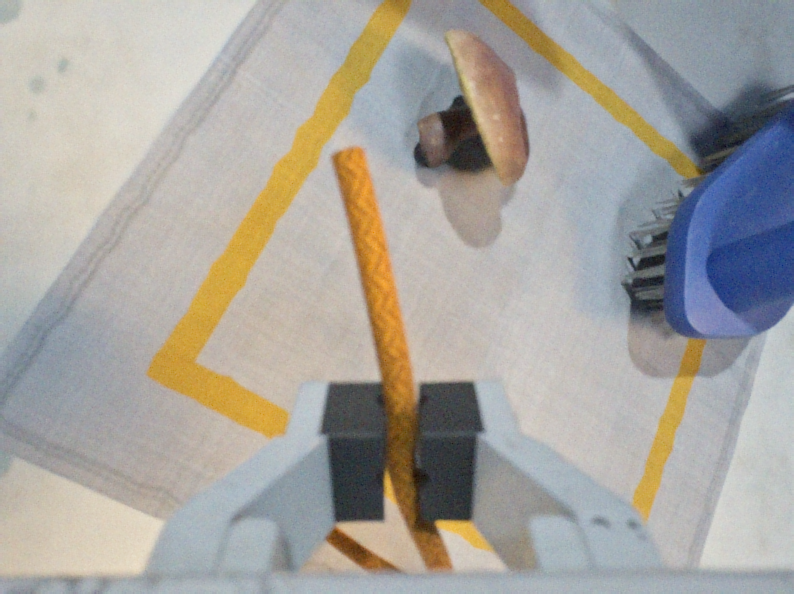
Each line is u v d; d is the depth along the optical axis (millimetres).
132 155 176
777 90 278
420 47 218
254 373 182
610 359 236
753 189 225
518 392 218
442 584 51
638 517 67
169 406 171
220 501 71
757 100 292
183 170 180
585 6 253
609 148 249
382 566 156
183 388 173
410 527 102
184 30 186
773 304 222
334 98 202
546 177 234
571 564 61
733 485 257
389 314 88
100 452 163
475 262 217
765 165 229
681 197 240
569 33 248
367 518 92
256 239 186
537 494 74
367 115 206
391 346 89
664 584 51
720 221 215
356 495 90
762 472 264
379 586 51
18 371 157
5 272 160
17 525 155
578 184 240
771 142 232
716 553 248
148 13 182
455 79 222
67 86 171
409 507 99
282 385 184
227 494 72
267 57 194
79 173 170
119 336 168
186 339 175
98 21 176
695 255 209
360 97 206
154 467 168
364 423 87
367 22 211
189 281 177
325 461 85
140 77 179
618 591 50
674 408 246
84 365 164
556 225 233
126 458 165
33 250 163
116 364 167
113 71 177
